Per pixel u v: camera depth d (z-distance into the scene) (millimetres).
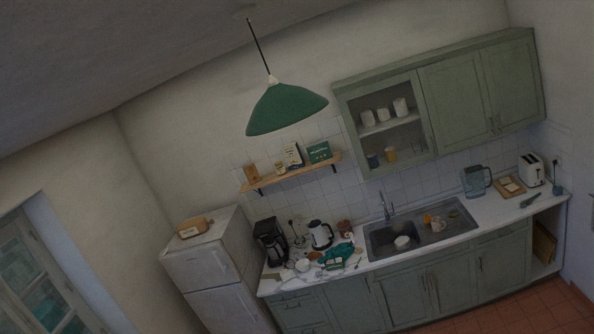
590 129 1530
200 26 959
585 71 1429
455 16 2095
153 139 2650
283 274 2412
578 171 1760
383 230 2600
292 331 2578
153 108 2546
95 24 480
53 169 1823
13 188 1487
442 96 2043
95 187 2169
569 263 2089
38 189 1664
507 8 1996
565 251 2130
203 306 2470
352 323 2503
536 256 2449
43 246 1795
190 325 2683
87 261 1880
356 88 2076
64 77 702
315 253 2555
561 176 1993
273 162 2637
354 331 2540
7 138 1010
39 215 1744
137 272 2312
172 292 2629
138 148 2693
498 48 1870
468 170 2370
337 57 2296
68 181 1928
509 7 1963
